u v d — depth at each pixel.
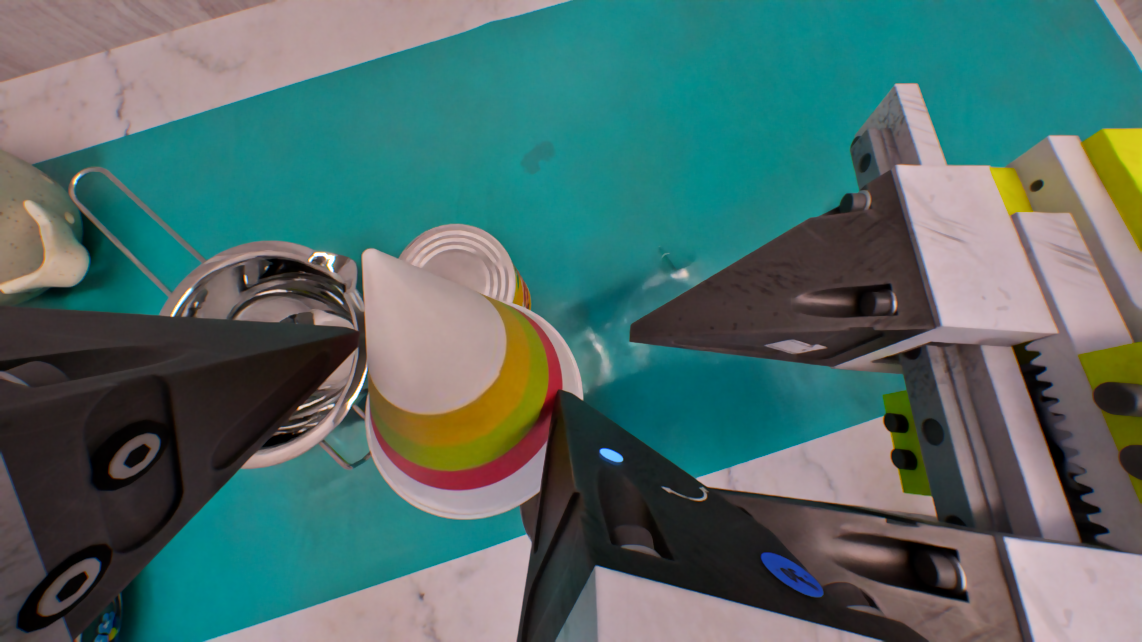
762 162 0.333
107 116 0.355
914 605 0.062
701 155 0.336
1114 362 0.063
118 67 0.362
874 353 0.093
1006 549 0.059
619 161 0.337
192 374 0.050
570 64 0.352
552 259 0.323
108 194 0.342
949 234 0.081
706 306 0.098
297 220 0.335
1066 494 0.069
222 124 0.350
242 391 0.061
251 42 0.363
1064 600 0.056
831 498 0.294
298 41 0.362
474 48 0.356
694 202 0.330
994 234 0.079
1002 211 0.081
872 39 0.349
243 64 0.360
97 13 0.335
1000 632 0.057
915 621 0.061
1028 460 0.071
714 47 0.351
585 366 0.311
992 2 0.352
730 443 0.301
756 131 0.339
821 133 0.337
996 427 0.076
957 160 0.331
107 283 0.330
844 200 0.095
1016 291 0.074
